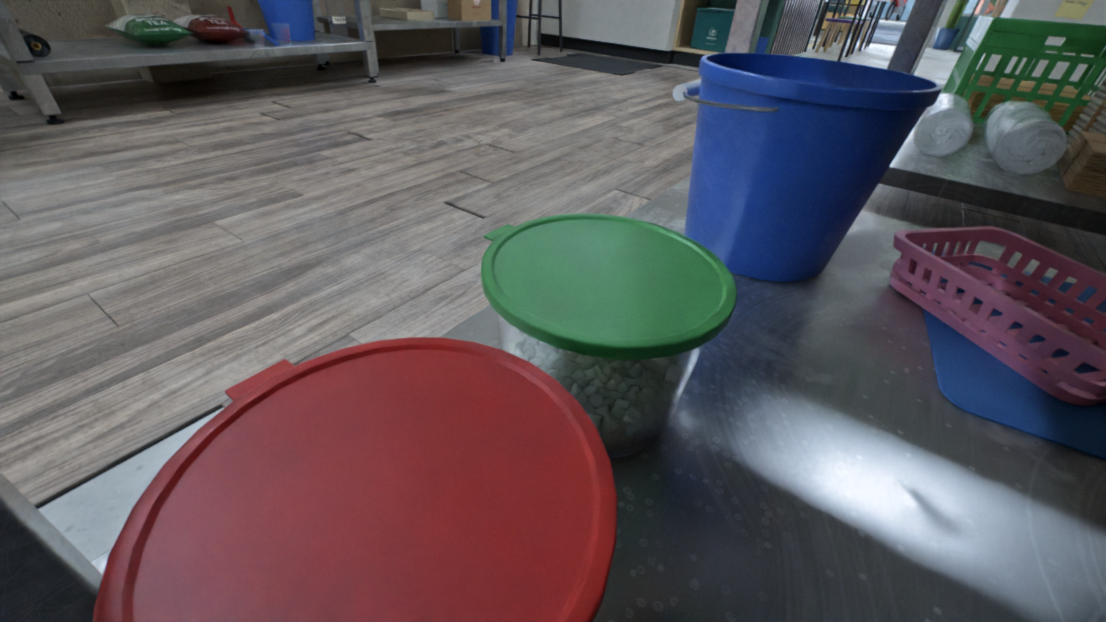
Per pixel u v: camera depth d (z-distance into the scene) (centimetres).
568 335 25.8
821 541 29.6
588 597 14.9
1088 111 105.3
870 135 44.2
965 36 613.0
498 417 21.0
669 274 32.4
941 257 57.4
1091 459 36.5
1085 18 211.6
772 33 247.6
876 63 423.6
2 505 18.3
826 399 40.1
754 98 45.6
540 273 31.4
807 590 27.1
